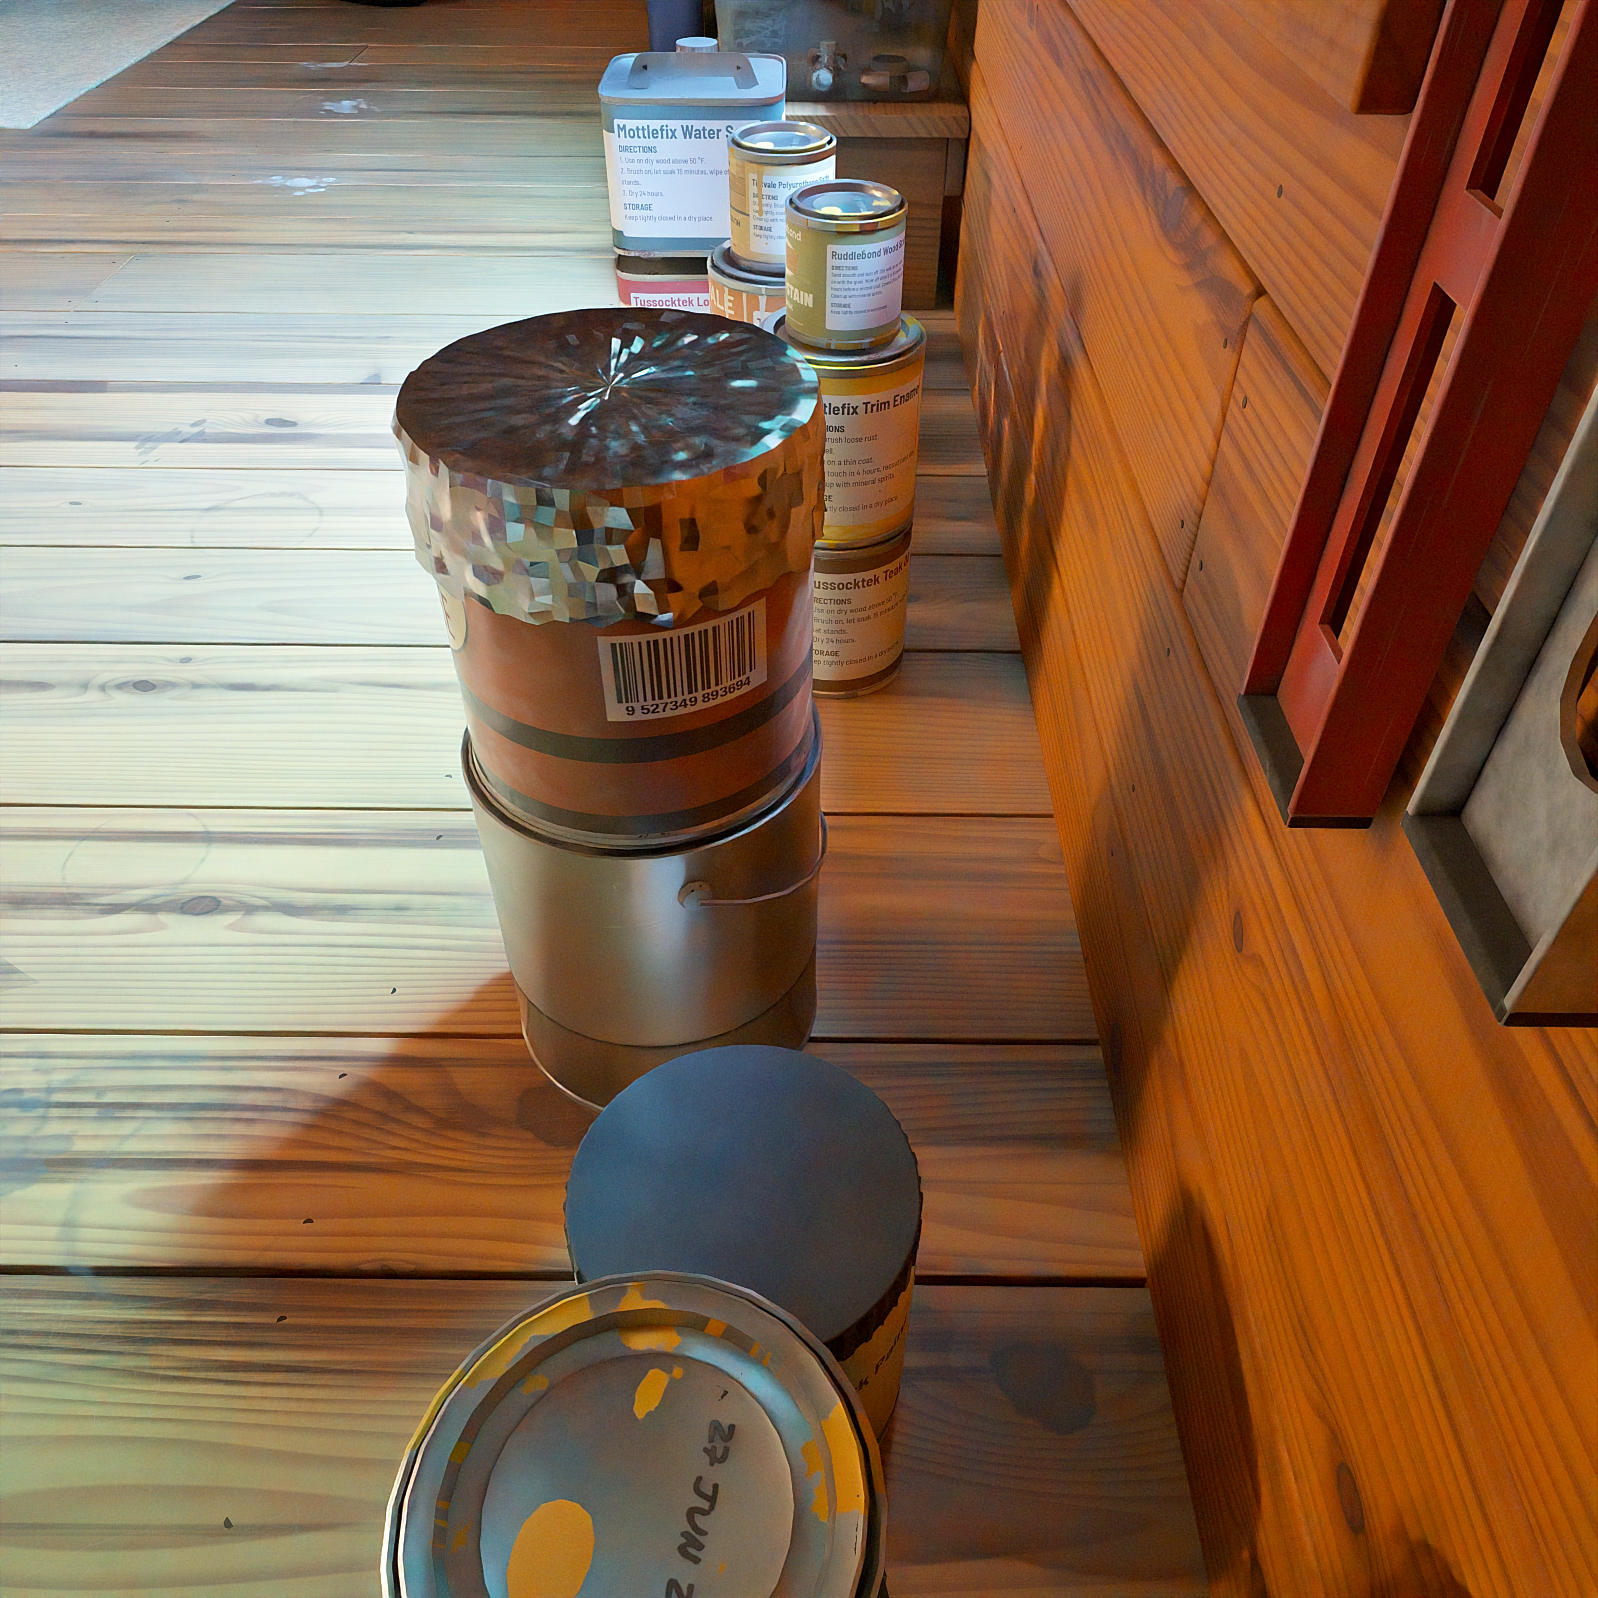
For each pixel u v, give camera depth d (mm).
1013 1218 623
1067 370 813
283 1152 648
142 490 1151
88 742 888
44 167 1849
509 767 525
